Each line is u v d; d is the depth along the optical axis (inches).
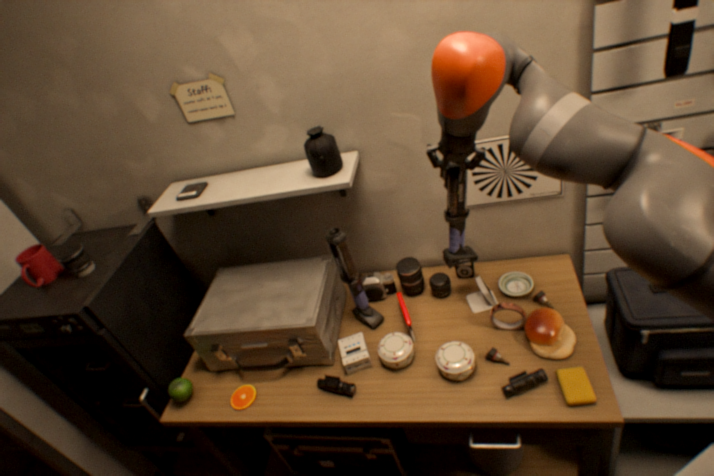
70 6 44.17
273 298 51.70
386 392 46.12
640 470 58.17
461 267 54.41
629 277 48.84
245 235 60.39
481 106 32.73
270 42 43.57
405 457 62.45
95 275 51.29
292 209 56.37
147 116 50.85
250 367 50.30
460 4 39.10
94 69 48.10
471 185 50.13
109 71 48.00
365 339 52.26
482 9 39.10
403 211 54.07
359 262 60.50
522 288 51.52
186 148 52.84
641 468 58.31
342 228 57.15
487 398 42.74
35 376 61.82
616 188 28.85
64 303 48.44
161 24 43.99
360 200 53.96
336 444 58.61
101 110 51.23
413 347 49.58
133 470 75.77
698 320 42.89
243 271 57.32
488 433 43.27
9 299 52.24
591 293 56.70
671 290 24.89
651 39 38.12
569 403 39.73
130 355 51.98
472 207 52.27
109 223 62.72
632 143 26.83
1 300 52.56
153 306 56.04
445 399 43.80
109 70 47.92
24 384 60.27
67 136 54.25
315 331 47.04
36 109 52.43
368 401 45.87
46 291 51.42
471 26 40.08
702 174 24.53
